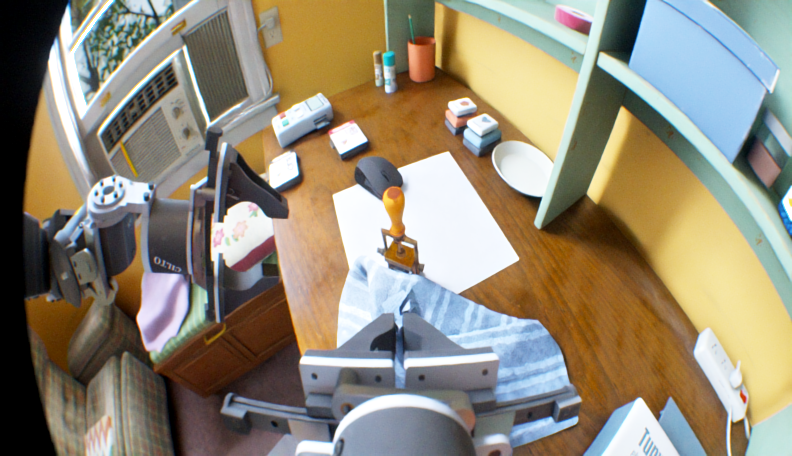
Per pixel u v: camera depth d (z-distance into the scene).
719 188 0.268
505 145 0.561
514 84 0.624
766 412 0.220
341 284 0.386
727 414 0.269
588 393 0.319
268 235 0.682
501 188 0.515
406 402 0.080
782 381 0.188
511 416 0.108
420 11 0.680
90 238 0.057
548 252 0.441
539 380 0.324
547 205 0.425
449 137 0.594
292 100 0.836
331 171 0.517
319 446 0.079
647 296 0.404
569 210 0.498
